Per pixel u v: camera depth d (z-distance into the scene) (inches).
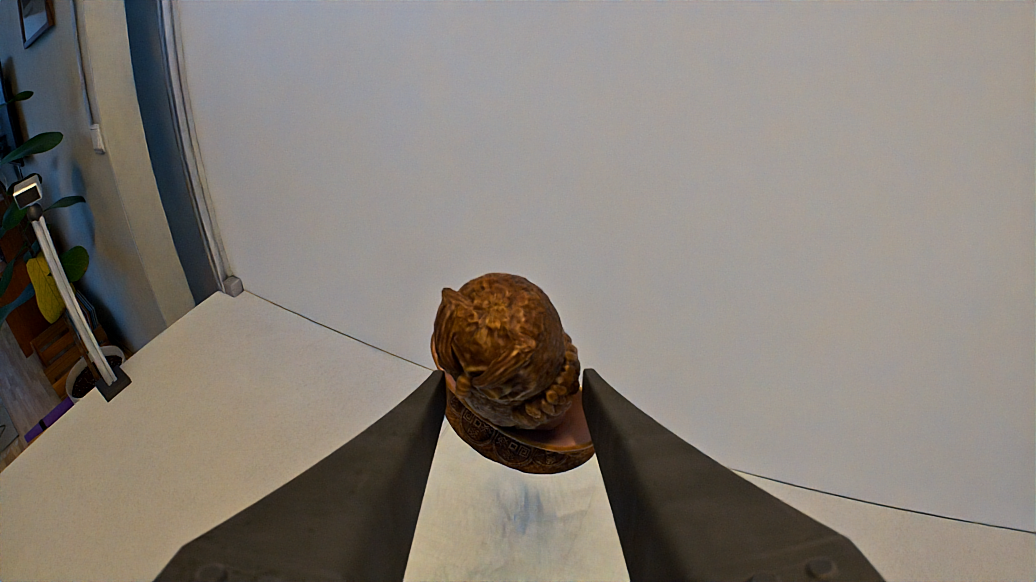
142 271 48.52
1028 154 8.67
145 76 56.89
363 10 17.33
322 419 23.73
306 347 28.31
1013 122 8.60
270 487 19.98
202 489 19.28
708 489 3.13
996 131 9.12
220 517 18.18
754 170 14.26
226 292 32.70
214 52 22.41
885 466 16.76
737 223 15.44
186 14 21.93
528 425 6.23
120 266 52.57
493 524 19.16
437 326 5.23
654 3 12.94
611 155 16.34
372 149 20.90
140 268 48.45
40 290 41.18
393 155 20.55
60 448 19.32
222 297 32.53
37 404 59.14
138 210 44.56
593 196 17.46
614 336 20.21
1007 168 9.36
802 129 12.82
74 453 19.30
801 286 15.33
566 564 17.53
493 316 5.10
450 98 17.91
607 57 14.58
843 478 18.18
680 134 14.85
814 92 12.04
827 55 11.24
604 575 17.02
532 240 19.63
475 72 16.89
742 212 15.16
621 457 4.02
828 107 12.04
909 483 16.44
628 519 3.60
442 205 20.76
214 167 27.62
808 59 11.62
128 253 48.52
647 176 16.14
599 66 14.86
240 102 23.39
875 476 17.25
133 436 21.23
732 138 14.10
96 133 38.24
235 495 19.32
